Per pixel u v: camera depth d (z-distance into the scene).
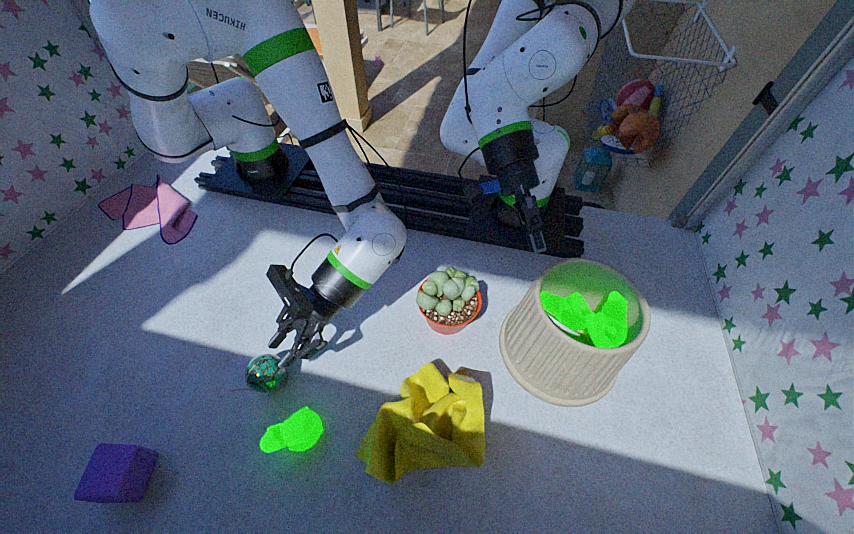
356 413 0.707
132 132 1.166
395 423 0.650
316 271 0.667
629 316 0.641
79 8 0.942
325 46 2.271
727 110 1.286
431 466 0.640
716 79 1.394
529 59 0.566
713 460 0.657
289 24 0.586
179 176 1.146
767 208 0.757
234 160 1.046
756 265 0.755
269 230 1.004
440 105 2.940
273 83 0.611
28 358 0.777
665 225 1.014
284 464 0.653
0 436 0.682
